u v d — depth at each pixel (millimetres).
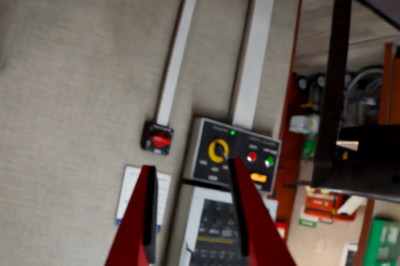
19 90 1129
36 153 1154
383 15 776
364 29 2314
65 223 1192
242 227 95
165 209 1386
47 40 1180
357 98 3016
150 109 1369
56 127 1193
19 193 1116
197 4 1481
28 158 1139
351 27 2338
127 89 1326
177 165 1417
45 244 1150
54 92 1192
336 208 2790
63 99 1208
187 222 1311
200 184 1465
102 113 1277
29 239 1122
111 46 1299
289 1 1738
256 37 1572
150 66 1374
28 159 1139
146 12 1369
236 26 1574
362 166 572
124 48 1323
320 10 2225
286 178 3581
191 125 1453
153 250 94
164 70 1402
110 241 1271
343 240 3009
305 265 3271
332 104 660
